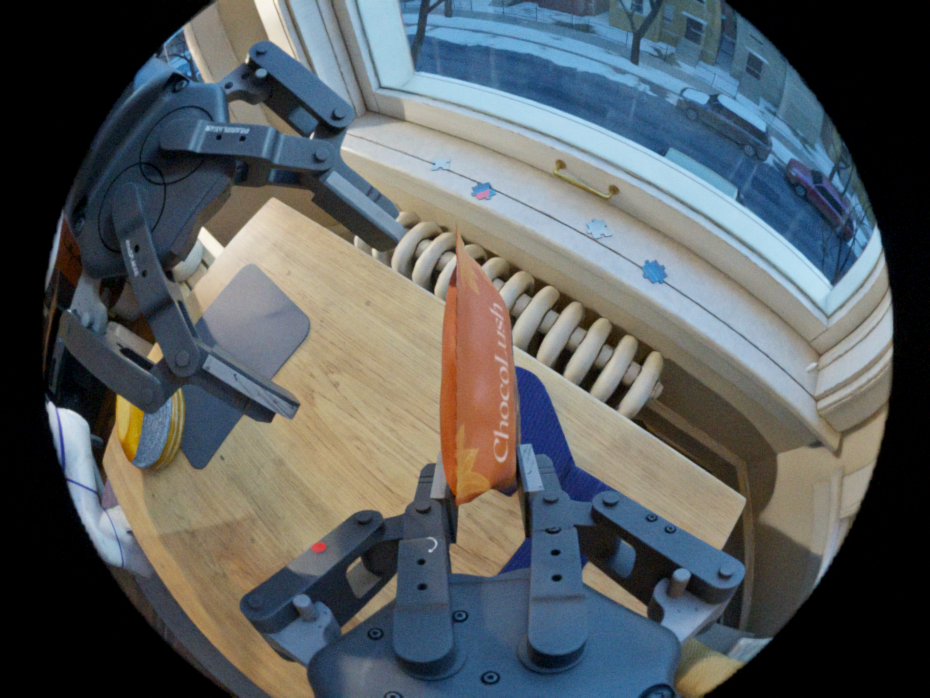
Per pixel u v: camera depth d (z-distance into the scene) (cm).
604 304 76.4
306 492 42.0
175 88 7.6
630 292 59.0
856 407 34.1
